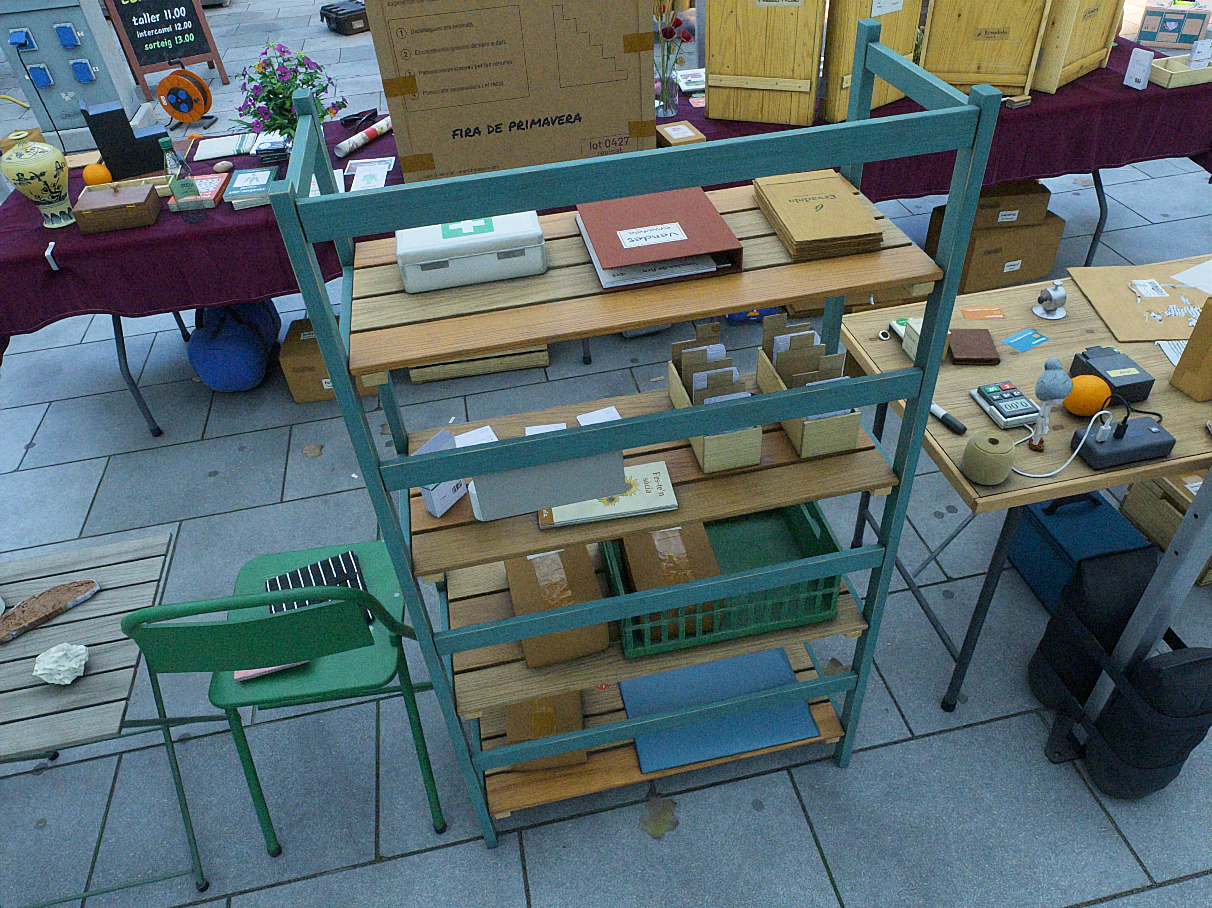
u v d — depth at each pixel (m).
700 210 1.186
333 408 3.014
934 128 0.962
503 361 3.083
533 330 1.044
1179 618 2.127
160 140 2.359
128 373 2.789
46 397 3.176
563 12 2.308
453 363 3.097
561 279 1.136
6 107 5.935
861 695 1.704
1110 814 1.769
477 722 1.885
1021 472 1.487
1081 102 2.798
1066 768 1.850
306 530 2.554
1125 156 2.923
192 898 1.752
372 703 2.080
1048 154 2.863
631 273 1.115
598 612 1.378
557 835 1.806
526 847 1.790
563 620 1.373
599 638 1.522
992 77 2.855
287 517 2.602
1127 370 1.613
